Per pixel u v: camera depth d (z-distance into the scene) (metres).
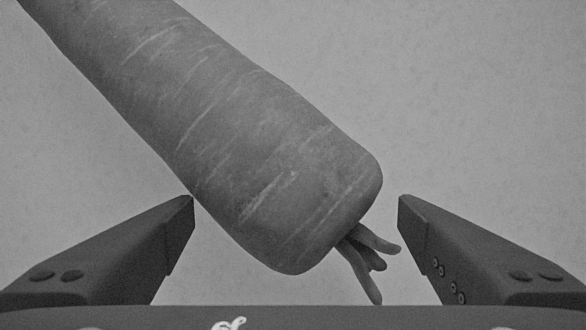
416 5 0.223
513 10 0.221
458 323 0.067
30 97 0.238
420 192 0.236
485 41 0.223
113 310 0.071
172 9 0.156
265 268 0.246
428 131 0.231
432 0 0.222
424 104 0.229
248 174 0.134
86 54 0.151
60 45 0.157
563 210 0.234
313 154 0.134
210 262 0.247
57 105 0.238
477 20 0.222
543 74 0.224
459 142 0.231
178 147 0.142
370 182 0.139
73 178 0.244
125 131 0.239
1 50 0.235
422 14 0.223
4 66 0.237
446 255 0.112
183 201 0.152
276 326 0.066
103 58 0.147
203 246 0.246
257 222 0.134
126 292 0.100
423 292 0.244
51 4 0.154
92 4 0.149
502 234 0.237
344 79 0.229
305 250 0.134
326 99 0.231
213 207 0.143
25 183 0.245
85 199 0.245
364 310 0.070
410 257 0.241
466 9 0.222
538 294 0.081
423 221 0.129
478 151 0.231
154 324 0.067
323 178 0.132
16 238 0.250
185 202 0.152
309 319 0.068
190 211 0.156
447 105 0.229
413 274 0.243
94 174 0.243
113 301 0.092
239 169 0.134
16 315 0.071
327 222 0.132
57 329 0.066
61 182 0.244
